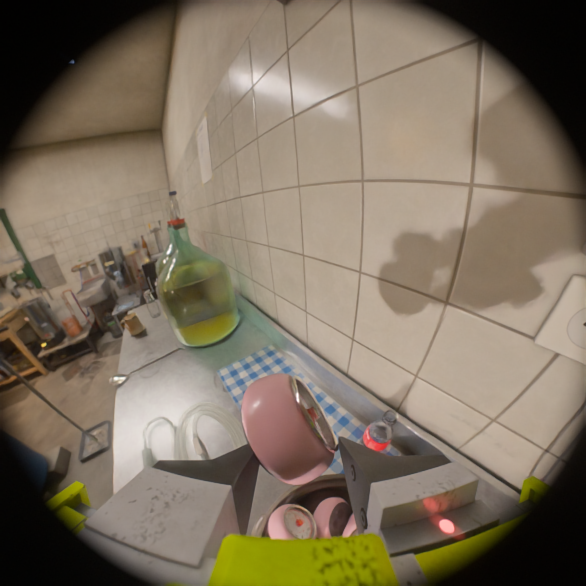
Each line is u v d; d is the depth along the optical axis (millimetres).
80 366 1564
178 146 1152
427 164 168
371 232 273
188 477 50
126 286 2079
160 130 1808
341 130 232
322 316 449
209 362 606
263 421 82
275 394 94
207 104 544
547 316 111
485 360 178
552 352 110
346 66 170
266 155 394
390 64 134
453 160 143
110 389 1341
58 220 1427
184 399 470
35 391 586
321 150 278
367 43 134
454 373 221
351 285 345
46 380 1301
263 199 473
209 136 614
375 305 315
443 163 153
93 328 2093
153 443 340
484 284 163
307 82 226
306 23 164
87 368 1545
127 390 476
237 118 423
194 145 803
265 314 729
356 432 369
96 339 2056
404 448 311
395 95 151
